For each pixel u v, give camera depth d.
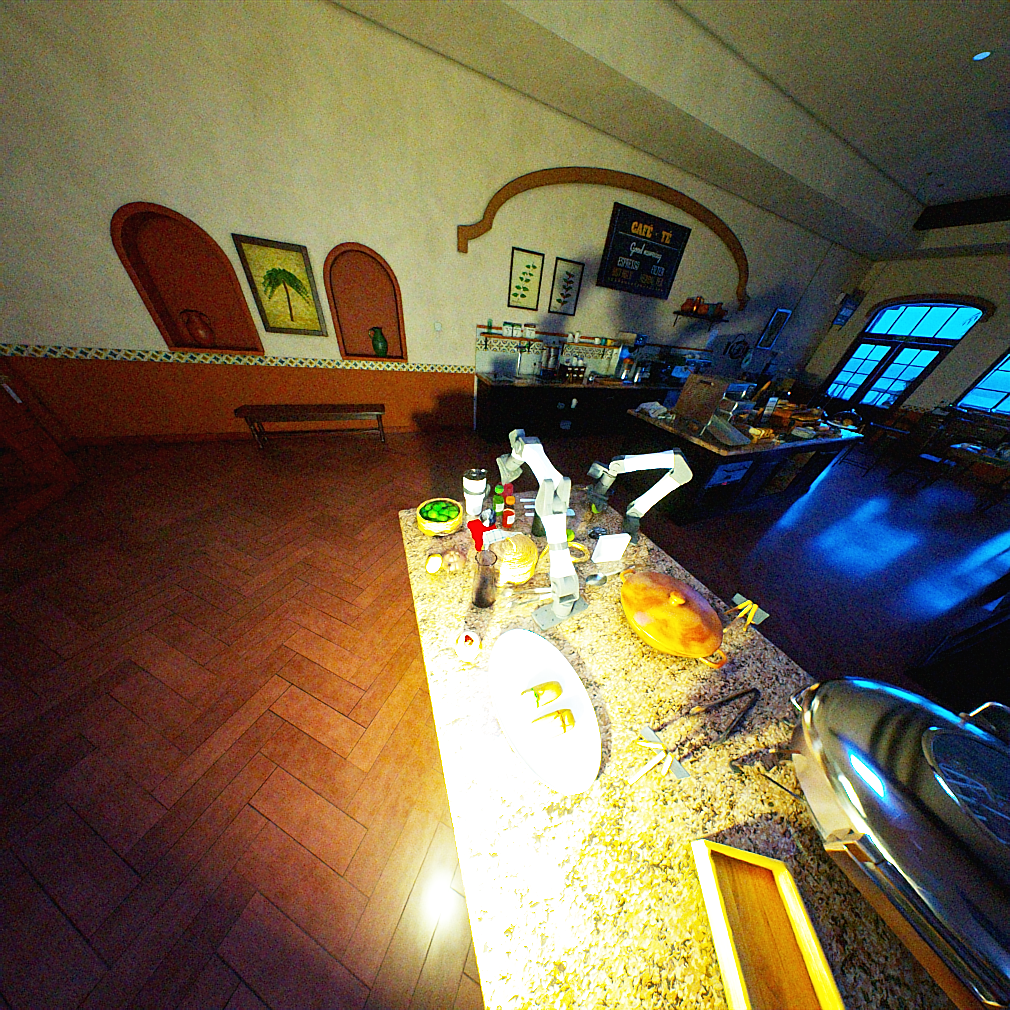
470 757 0.606
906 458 6.081
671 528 3.013
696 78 2.707
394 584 2.040
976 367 5.460
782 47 2.606
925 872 0.356
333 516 2.578
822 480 4.634
